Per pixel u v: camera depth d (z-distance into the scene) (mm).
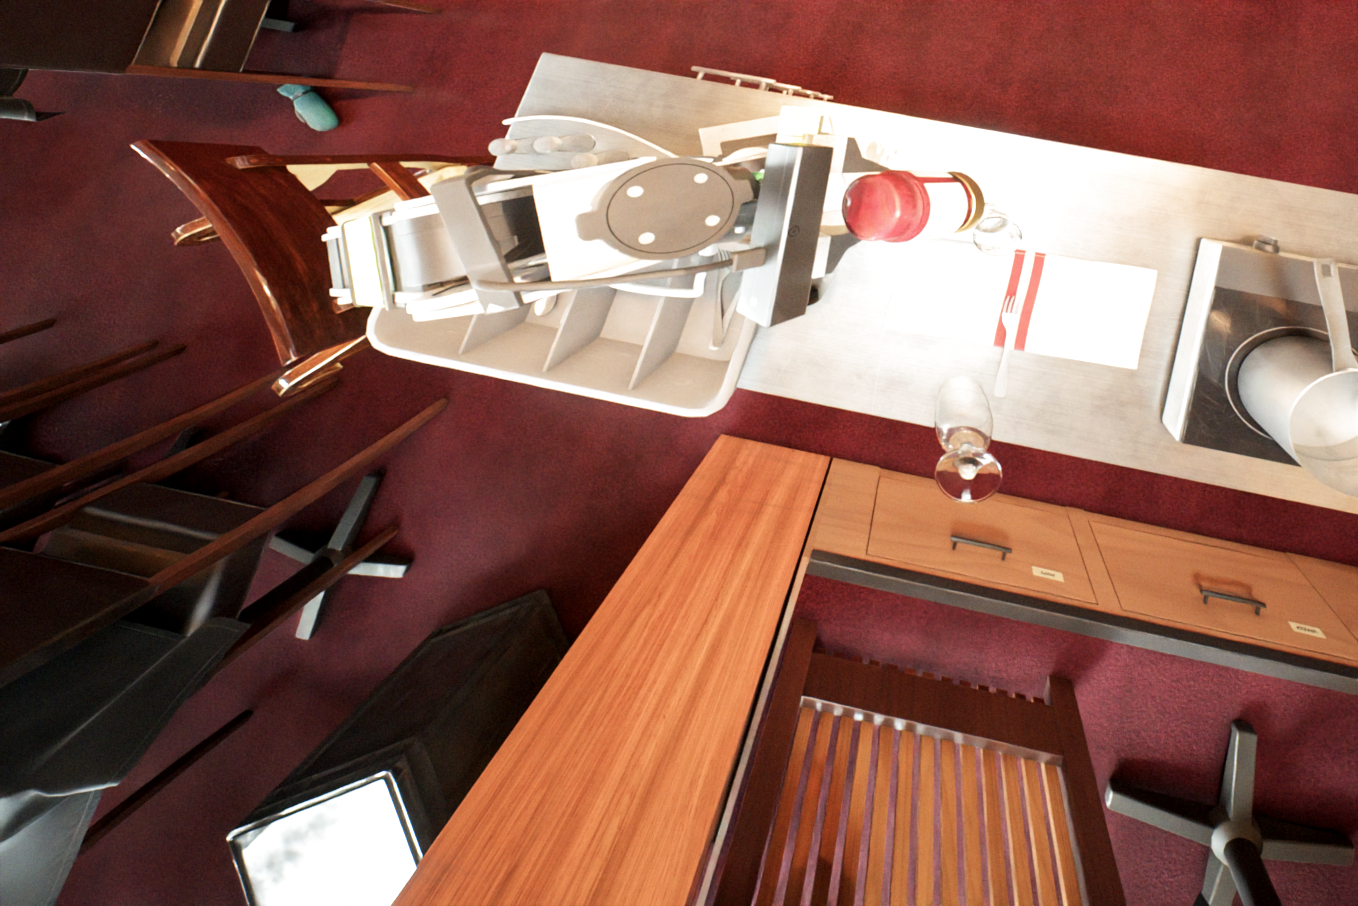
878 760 919
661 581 1037
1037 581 1194
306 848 1021
